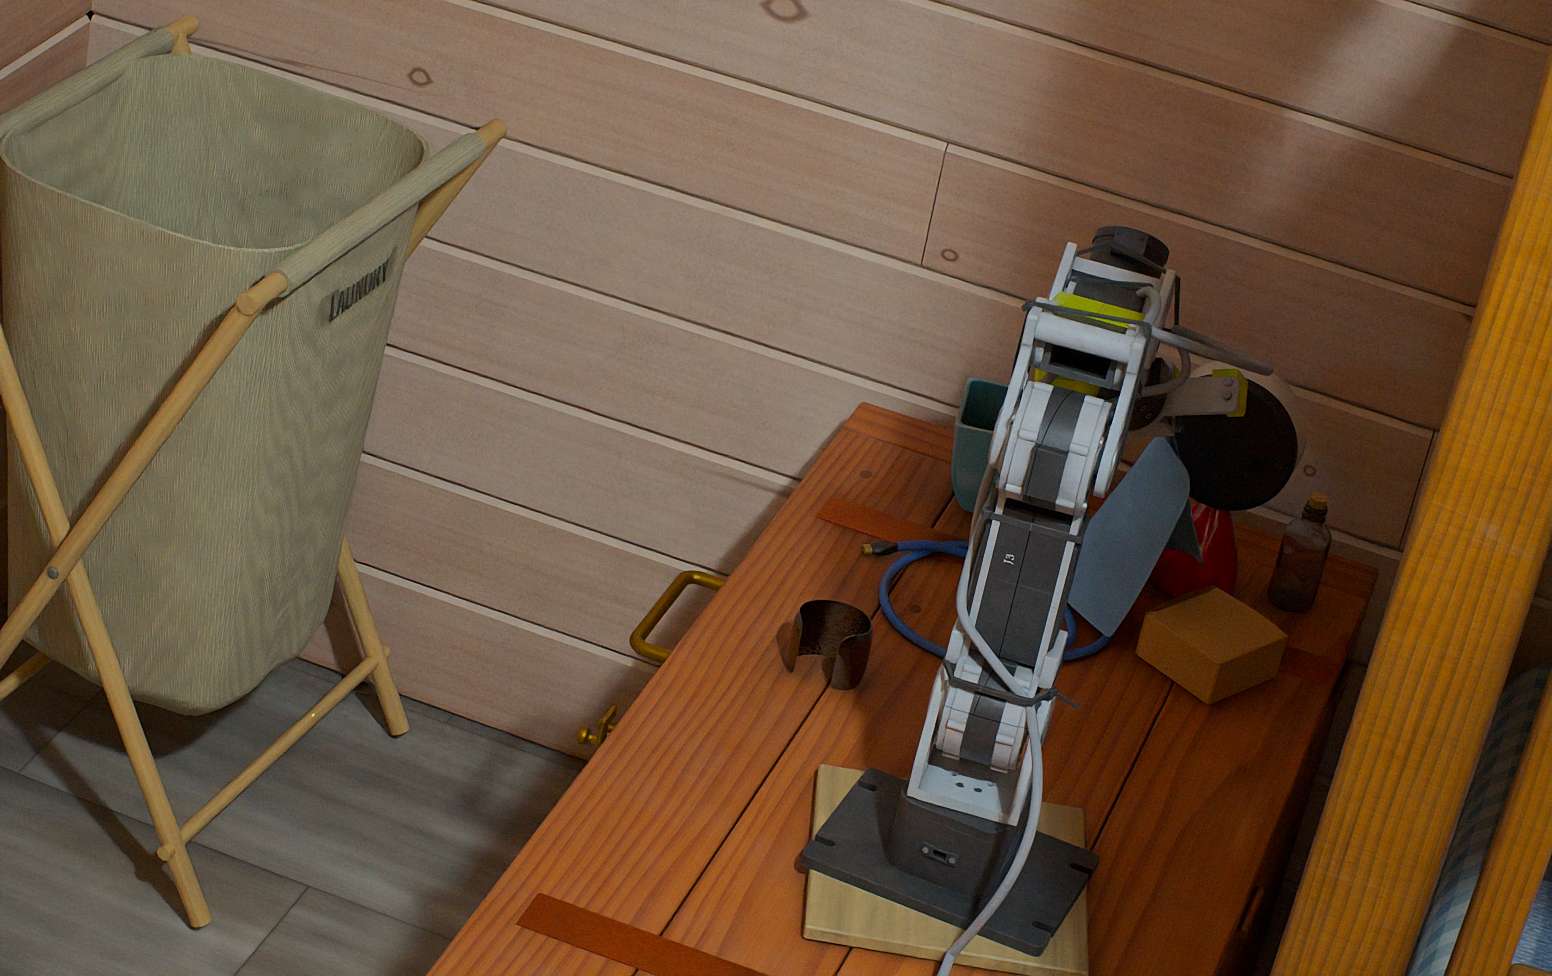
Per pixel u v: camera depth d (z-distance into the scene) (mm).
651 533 3162
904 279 2962
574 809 2387
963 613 2289
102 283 2766
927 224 2932
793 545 2743
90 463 2865
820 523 2779
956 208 2916
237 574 2898
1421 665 1722
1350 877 1790
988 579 2277
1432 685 1725
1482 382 1645
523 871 2315
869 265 2968
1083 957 2315
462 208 3081
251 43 3082
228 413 2796
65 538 2850
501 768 3273
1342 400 2879
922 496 2845
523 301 3102
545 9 2967
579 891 2307
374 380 3009
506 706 3304
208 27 3090
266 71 3092
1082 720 2593
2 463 3250
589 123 3001
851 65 2892
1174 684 2659
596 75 2978
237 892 3038
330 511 3004
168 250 2722
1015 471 2210
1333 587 2831
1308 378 2872
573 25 2964
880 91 2893
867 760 2499
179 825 3107
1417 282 2801
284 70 3092
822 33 2888
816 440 3061
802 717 2534
